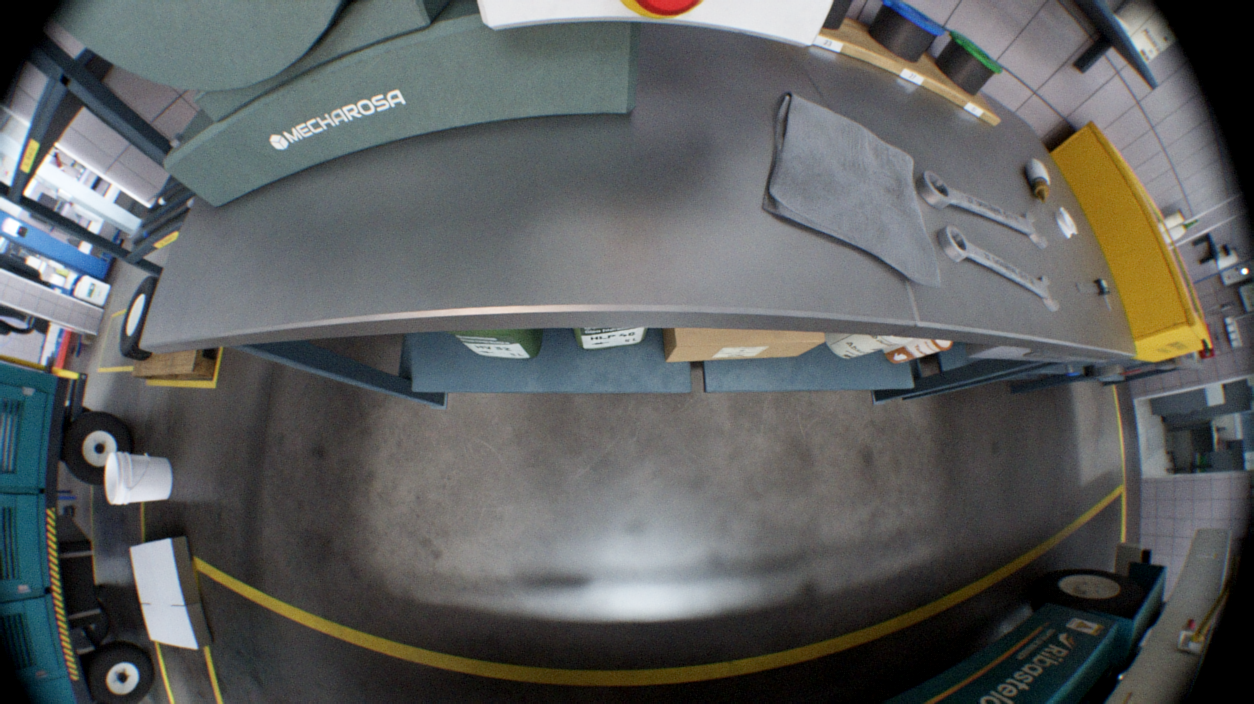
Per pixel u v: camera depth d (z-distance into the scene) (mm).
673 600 938
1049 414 1035
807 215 207
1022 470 975
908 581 906
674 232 207
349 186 227
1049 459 974
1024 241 224
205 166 173
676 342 743
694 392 1093
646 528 995
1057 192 268
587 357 891
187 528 922
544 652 894
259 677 768
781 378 875
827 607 907
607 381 876
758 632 899
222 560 903
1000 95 320
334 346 1142
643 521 1000
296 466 1027
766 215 212
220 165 181
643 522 1000
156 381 1115
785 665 860
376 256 207
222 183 203
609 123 234
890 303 197
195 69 80
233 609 847
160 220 338
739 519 996
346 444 1052
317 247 212
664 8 100
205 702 649
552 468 1040
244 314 201
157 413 1066
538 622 921
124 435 933
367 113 193
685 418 1073
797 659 862
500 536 989
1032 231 218
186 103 295
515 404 1087
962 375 668
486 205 214
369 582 935
